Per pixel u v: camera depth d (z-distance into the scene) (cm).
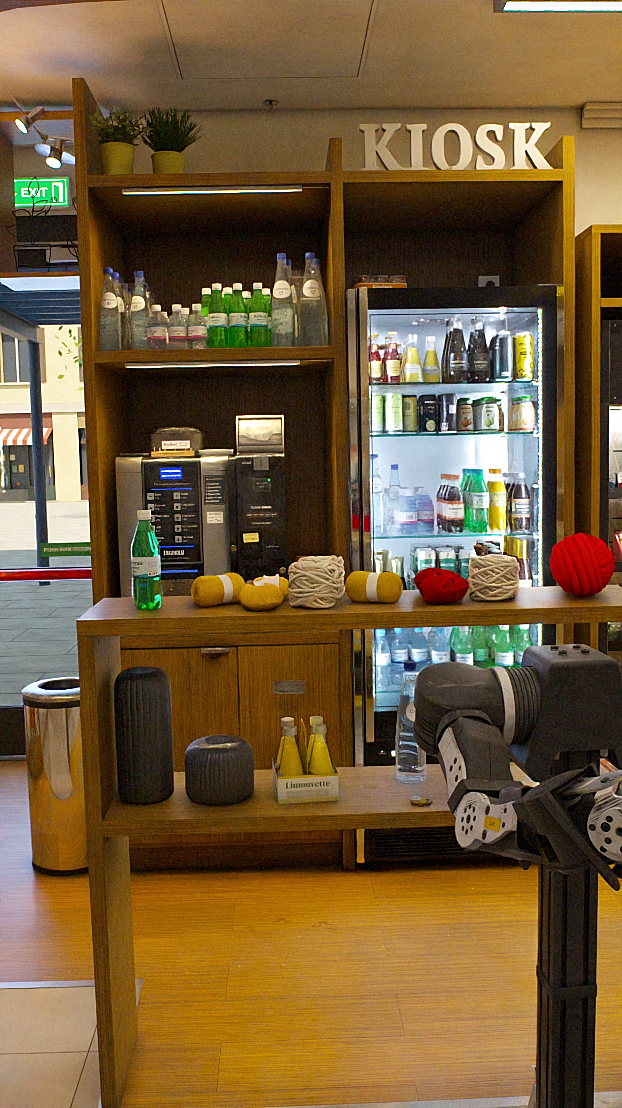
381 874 337.2
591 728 117.4
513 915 304.6
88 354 321.2
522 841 93.0
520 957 278.9
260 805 214.4
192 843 340.8
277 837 339.5
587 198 392.5
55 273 362.0
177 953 285.7
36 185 443.1
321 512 399.8
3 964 280.8
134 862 343.9
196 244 387.7
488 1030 243.5
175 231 381.6
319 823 208.1
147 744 214.5
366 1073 227.5
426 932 295.2
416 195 335.8
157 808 213.8
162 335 324.6
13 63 332.3
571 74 353.3
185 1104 217.6
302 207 349.1
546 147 390.0
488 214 364.7
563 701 116.8
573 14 303.8
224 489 332.3
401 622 204.2
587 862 86.2
